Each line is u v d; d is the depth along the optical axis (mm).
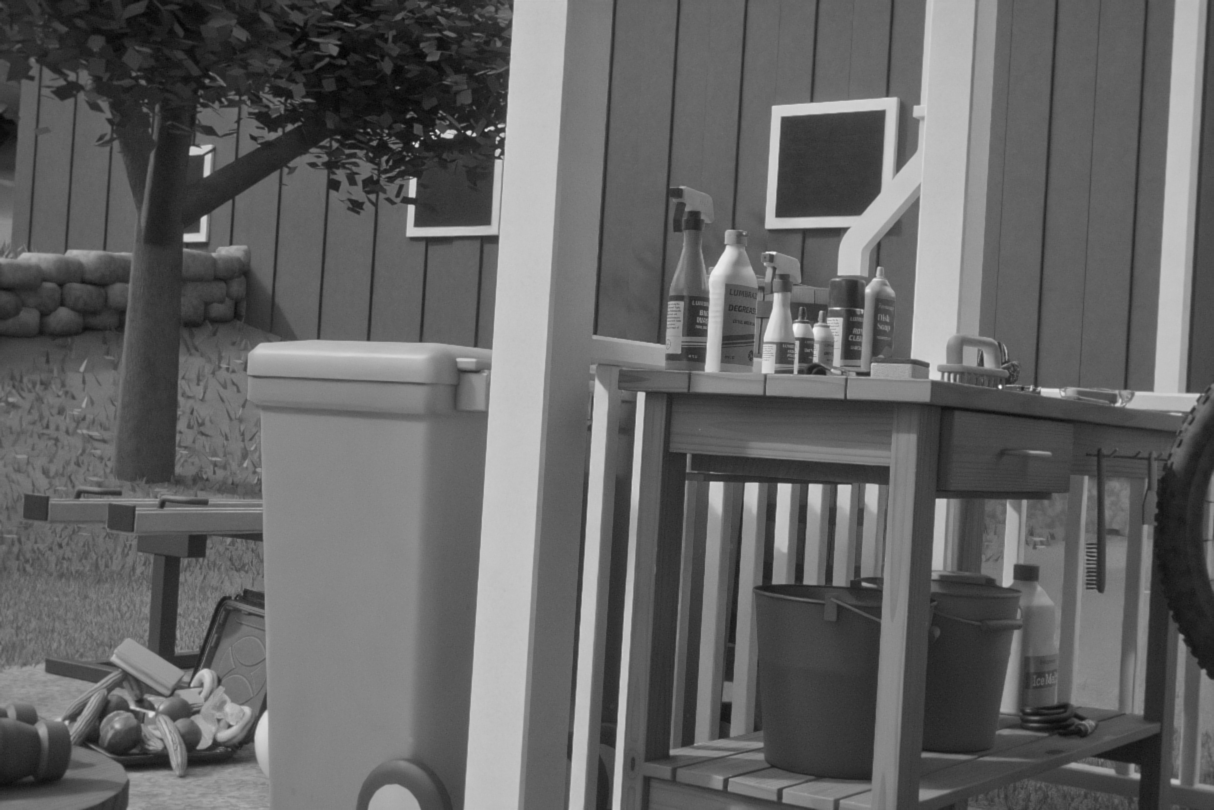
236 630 3974
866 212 3926
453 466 2836
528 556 2481
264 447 3031
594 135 2548
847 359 3007
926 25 3863
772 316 2827
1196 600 2783
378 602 2871
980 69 3689
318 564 2952
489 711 2509
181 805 3253
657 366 2741
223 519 4186
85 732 3647
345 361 2896
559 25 2497
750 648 3062
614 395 2685
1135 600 3444
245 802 3310
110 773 1263
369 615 2883
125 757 3526
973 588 2985
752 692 3073
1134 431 3035
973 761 2705
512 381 2514
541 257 2495
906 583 2306
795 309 3816
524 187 2519
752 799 2443
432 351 2806
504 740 2490
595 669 2672
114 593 6831
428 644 2824
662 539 2551
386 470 2862
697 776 2480
